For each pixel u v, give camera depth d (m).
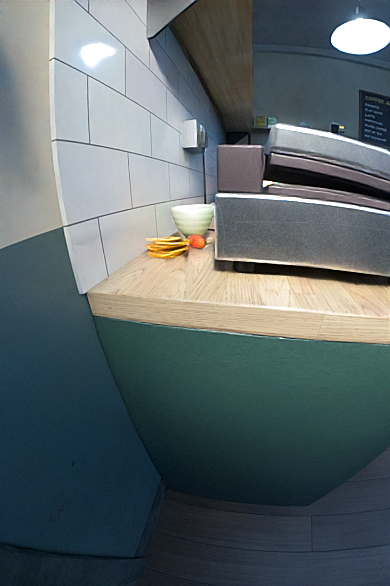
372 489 0.590
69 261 0.238
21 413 0.169
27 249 0.176
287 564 0.419
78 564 0.177
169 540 0.525
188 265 0.344
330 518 0.537
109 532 0.296
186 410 0.354
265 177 0.423
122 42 0.199
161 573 0.414
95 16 0.134
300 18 0.961
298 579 0.365
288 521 0.563
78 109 0.182
